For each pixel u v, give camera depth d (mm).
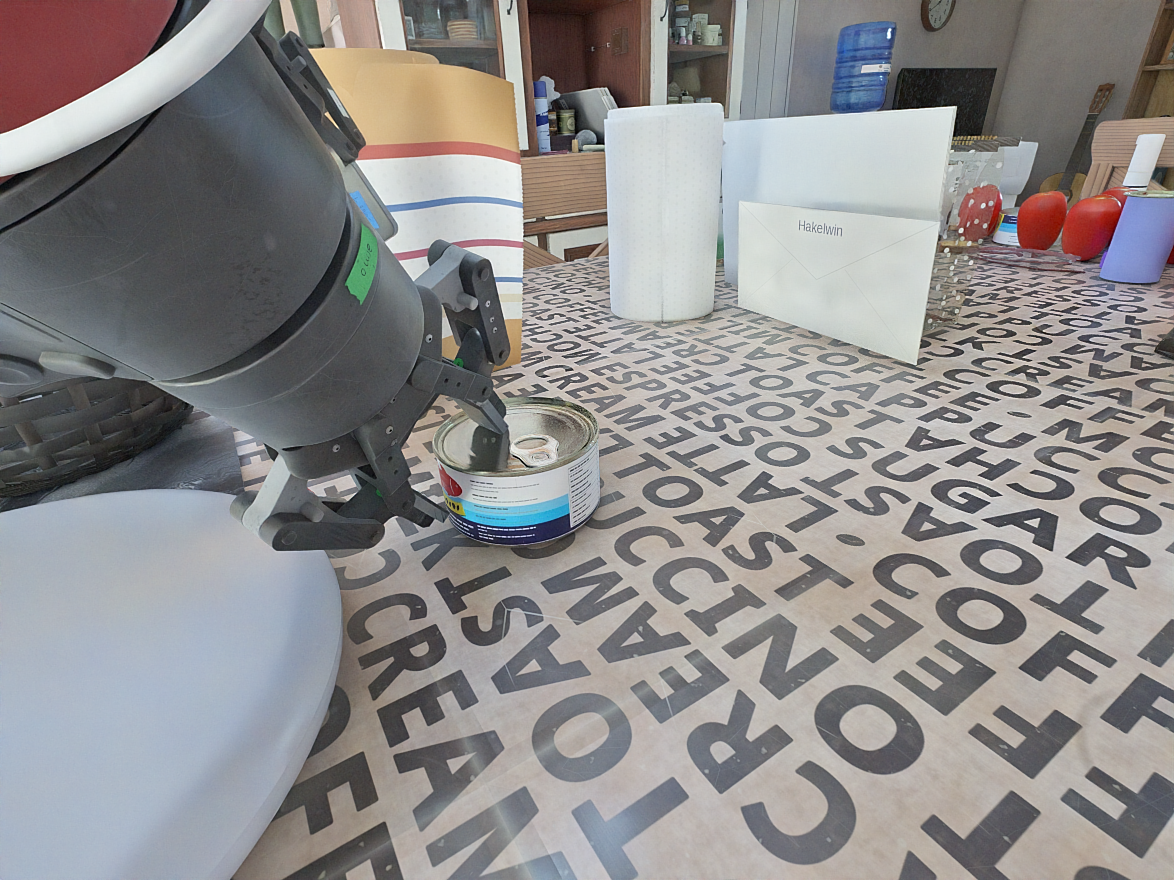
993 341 517
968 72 3465
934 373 460
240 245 118
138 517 277
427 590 268
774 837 168
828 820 171
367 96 368
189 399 154
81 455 353
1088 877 155
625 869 163
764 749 192
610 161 579
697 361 511
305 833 176
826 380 459
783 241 552
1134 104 3340
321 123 276
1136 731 191
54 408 330
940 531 287
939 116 452
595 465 301
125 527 270
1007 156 1550
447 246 234
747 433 388
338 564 289
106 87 72
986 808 172
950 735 193
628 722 203
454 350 470
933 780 180
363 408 176
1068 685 207
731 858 164
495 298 248
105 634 209
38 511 287
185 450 407
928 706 203
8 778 163
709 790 181
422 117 387
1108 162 1209
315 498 221
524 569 278
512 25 1840
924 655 222
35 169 89
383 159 385
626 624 243
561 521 289
